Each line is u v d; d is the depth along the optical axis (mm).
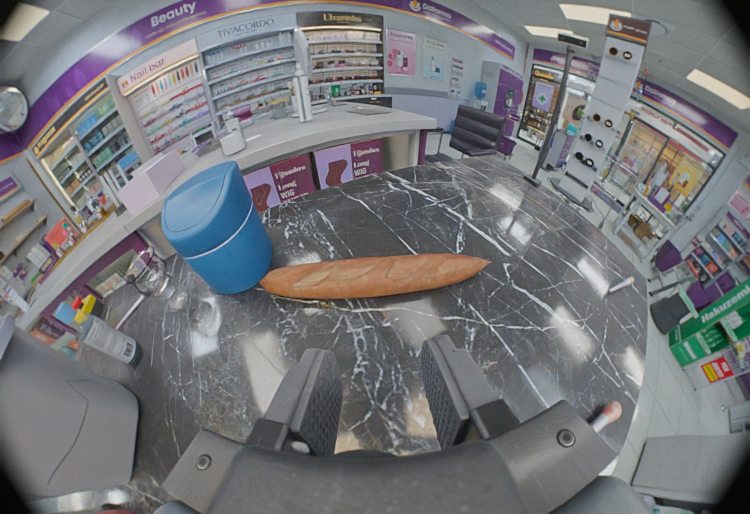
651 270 888
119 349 109
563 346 163
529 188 457
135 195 224
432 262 238
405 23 1691
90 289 194
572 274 241
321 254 297
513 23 1649
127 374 112
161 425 88
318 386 58
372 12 1441
